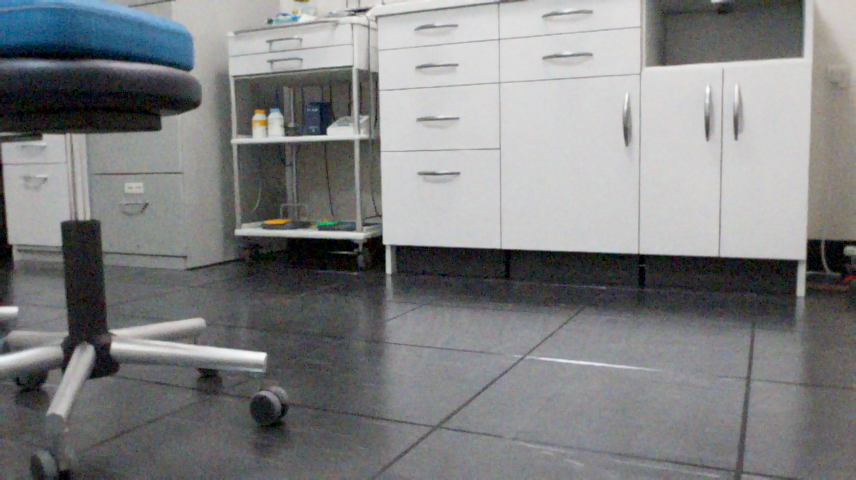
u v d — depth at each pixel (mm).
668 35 2398
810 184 2288
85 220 1026
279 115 2636
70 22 859
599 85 2074
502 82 2203
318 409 1116
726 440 956
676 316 1712
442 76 2277
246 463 913
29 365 1002
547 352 1416
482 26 2204
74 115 934
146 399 1169
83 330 1030
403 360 1379
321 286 2223
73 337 1031
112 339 1050
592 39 2068
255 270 2581
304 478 867
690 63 2228
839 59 2216
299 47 2490
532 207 2197
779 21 2253
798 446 929
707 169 1973
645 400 1123
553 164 2155
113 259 2775
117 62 899
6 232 3150
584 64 2085
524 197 2204
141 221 2685
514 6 2155
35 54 875
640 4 2004
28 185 2864
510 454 927
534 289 2106
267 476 874
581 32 2093
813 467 864
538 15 2127
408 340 1533
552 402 1124
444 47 2264
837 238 2271
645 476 854
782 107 1878
